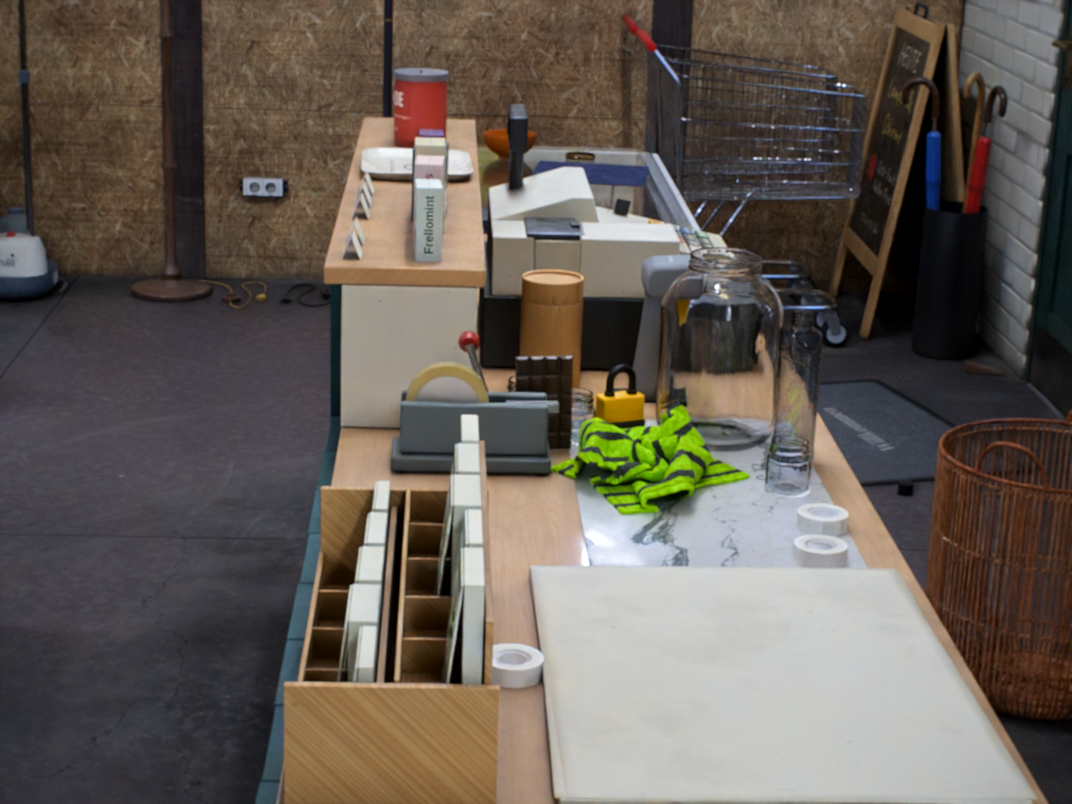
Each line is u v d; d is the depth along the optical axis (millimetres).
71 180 7059
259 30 6932
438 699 1554
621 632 1905
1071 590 3754
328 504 1989
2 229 7100
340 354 2659
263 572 4507
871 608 1982
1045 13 6049
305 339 6420
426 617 1735
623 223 2873
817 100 6714
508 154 4414
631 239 2773
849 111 7091
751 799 1595
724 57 7019
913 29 6668
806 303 6930
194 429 5488
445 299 2489
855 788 1618
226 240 7142
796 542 2137
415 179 2529
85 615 4243
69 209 7089
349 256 2524
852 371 6267
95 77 6958
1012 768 1661
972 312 6411
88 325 6498
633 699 1764
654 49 6131
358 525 1997
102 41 6923
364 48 6964
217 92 6989
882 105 6952
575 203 2867
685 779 1623
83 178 7059
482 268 2484
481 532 1651
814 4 6978
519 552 2138
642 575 2047
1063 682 4061
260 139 7042
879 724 1732
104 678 3948
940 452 3934
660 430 2377
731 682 1805
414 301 2489
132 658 4042
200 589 4400
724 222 7191
